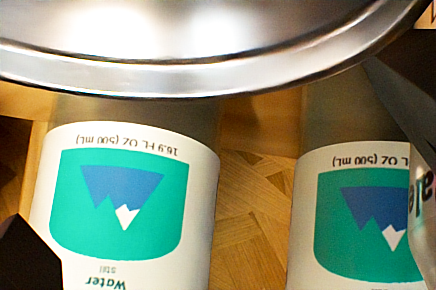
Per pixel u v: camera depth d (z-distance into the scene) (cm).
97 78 9.0
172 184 29.7
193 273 29.7
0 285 10.1
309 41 8.1
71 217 29.0
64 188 29.5
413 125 9.5
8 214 55.6
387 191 28.4
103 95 9.0
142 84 8.9
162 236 29.0
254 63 8.5
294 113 40.6
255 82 8.5
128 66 9.0
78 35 8.4
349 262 28.0
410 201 18.8
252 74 8.5
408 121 9.7
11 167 56.6
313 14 7.6
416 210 18.2
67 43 8.6
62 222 29.0
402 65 8.6
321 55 8.0
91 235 28.5
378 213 28.2
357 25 7.6
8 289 10.2
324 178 29.6
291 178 59.3
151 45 8.5
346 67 7.8
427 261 18.1
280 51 8.4
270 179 59.0
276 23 7.8
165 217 29.2
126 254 28.4
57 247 28.8
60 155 30.2
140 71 9.0
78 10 7.9
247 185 58.6
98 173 29.3
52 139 30.9
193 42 8.3
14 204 55.9
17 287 10.4
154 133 29.9
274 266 57.2
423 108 8.3
